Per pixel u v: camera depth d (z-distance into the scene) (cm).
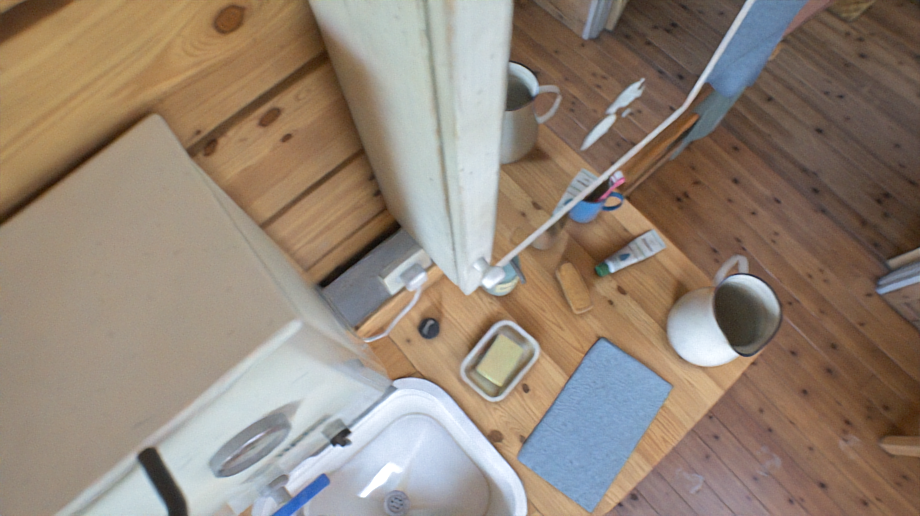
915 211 181.4
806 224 181.6
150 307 24.0
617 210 95.0
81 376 22.9
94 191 26.5
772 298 69.8
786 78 204.6
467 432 82.5
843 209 182.9
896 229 179.1
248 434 30.2
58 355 23.3
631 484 78.7
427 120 28.9
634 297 89.2
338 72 37.6
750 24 76.2
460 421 83.2
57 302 24.3
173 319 23.7
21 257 25.3
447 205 38.8
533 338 87.7
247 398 26.8
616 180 77.7
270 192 44.4
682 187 188.9
